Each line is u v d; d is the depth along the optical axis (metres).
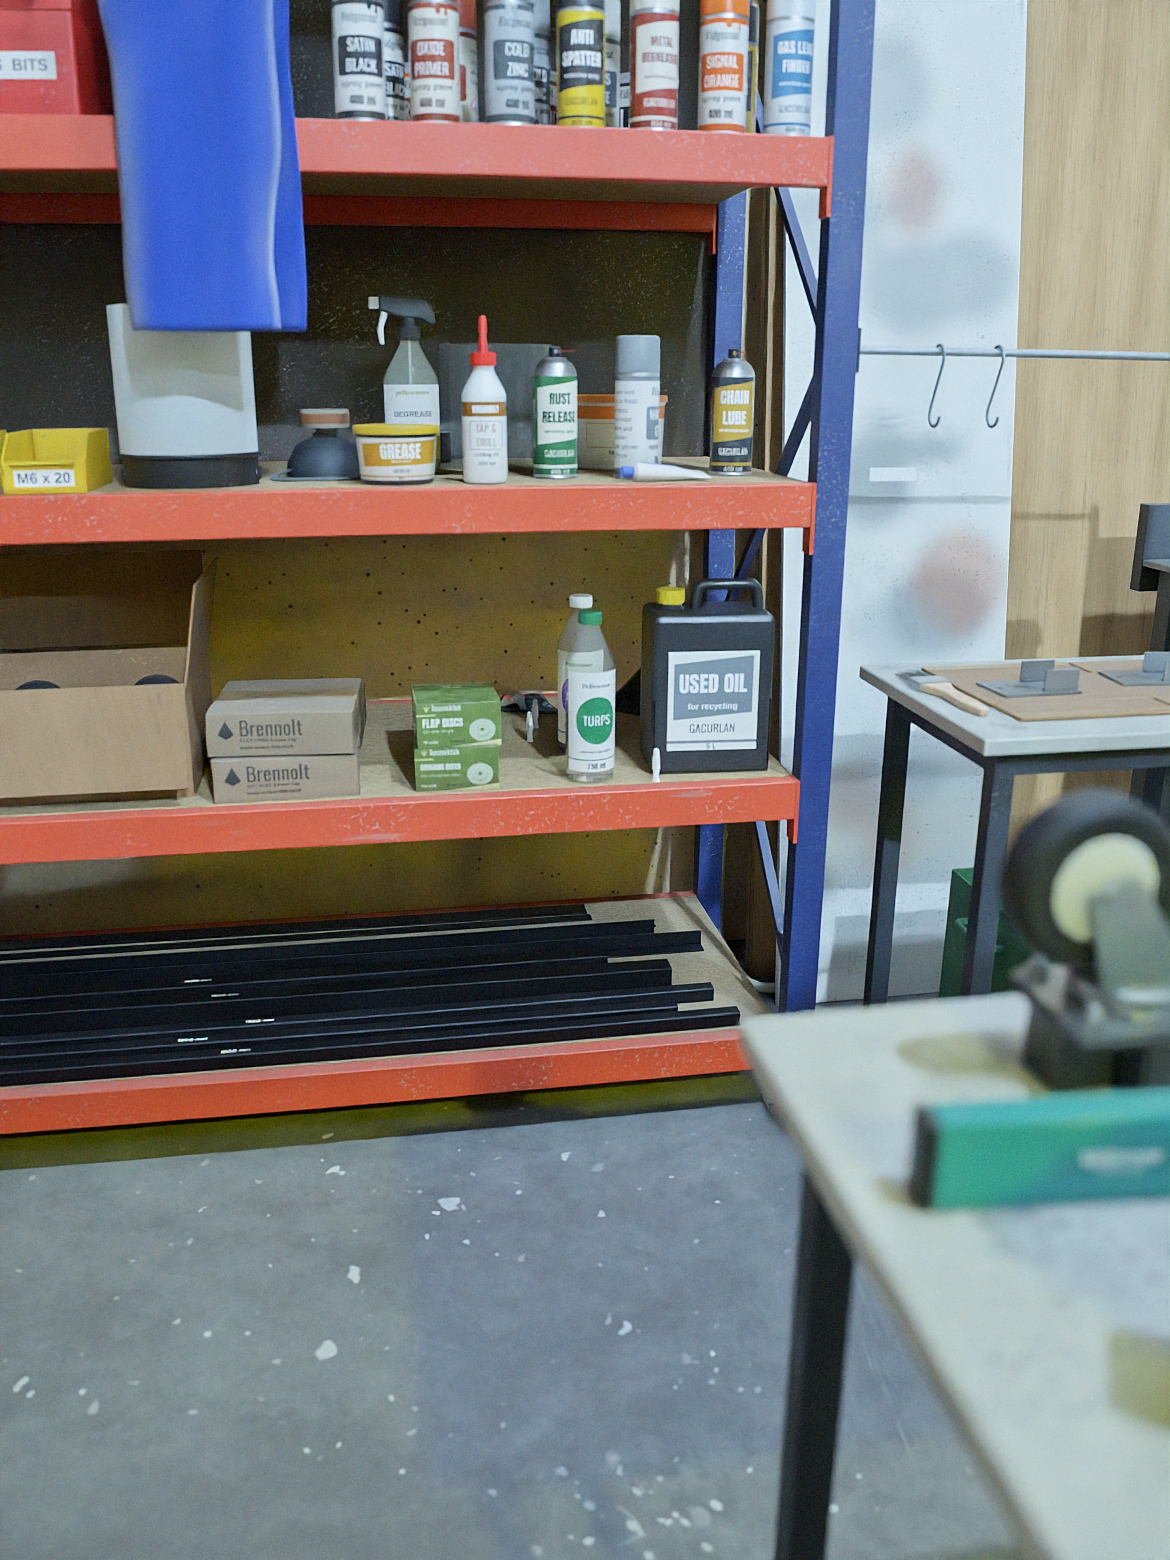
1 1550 1.274
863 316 2.192
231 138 1.414
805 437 2.216
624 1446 1.419
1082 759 1.610
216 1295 1.651
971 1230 0.592
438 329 2.175
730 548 2.342
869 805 2.373
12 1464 1.380
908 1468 1.387
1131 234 2.292
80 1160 1.934
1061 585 2.441
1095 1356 0.513
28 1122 1.847
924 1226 0.595
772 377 2.245
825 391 1.721
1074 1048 0.695
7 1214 1.805
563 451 1.793
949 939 2.002
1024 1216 0.602
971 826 2.418
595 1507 1.339
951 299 2.213
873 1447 1.416
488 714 1.822
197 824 1.755
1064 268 2.287
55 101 1.488
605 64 1.700
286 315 1.535
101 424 2.127
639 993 2.104
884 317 2.199
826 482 1.761
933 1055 0.747
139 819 1.738
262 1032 1.973
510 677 2.447
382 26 1.536
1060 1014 0.692
